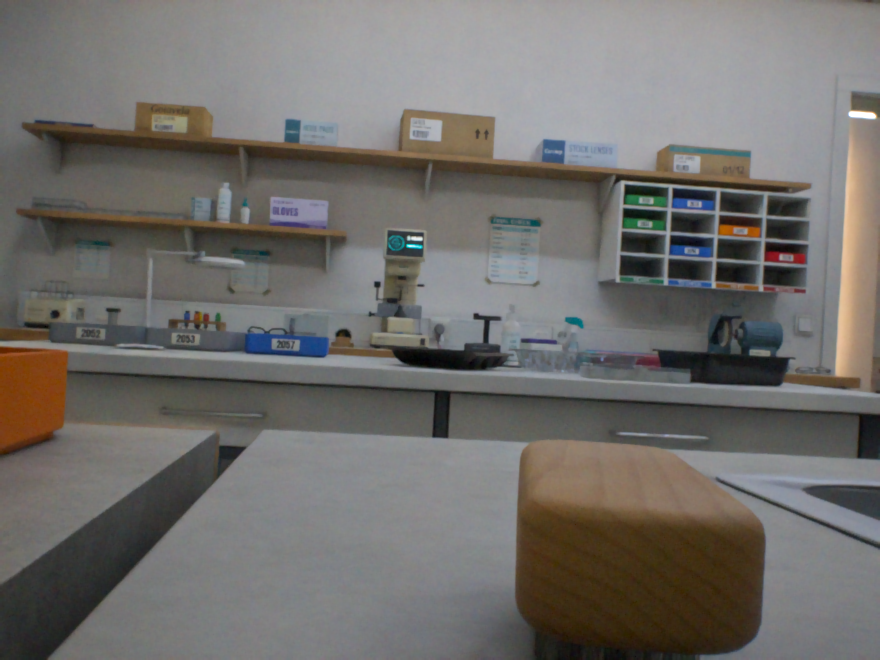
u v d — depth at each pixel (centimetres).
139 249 375.7
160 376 154.6
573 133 391.9
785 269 386.9
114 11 374.9
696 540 12.8
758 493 37.2
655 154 395.1
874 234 639.9
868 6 403.8
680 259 371.0
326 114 382.5
